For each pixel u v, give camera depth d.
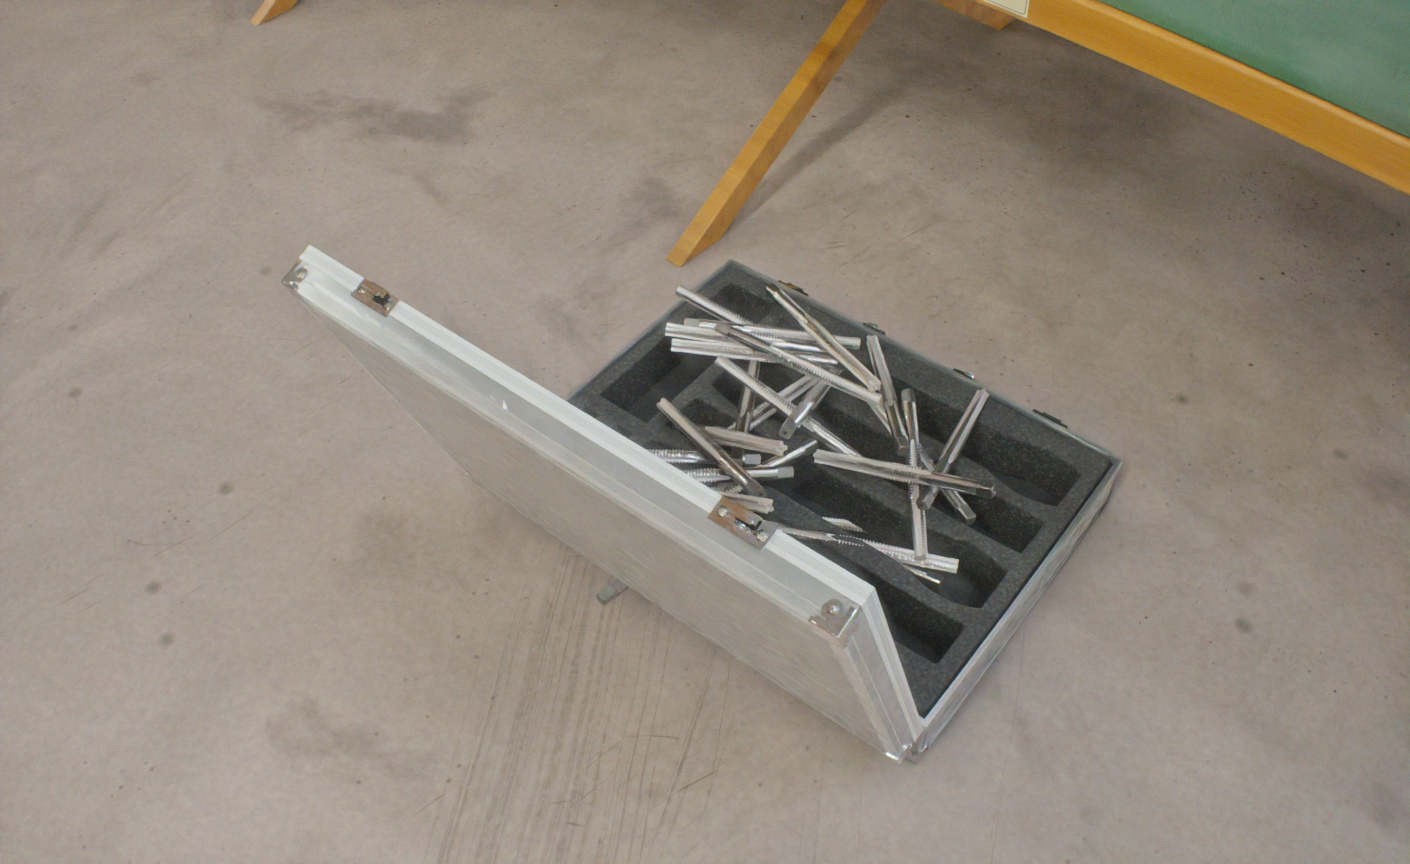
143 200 1.331
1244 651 0.908
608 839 0.824
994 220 1.263
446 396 0.667
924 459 0.961
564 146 1.366
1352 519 0.990
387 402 1.105
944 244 1.238
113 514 1.022
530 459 0.665
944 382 1.029
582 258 1.233
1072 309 1.170
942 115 1.395
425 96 1.448
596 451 0.613
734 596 0.621
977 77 1.451
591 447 0.614
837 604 0.548
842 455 0.958
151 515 1.021
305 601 0.960
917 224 1.260
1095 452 0.974
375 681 0.910
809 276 1.207
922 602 0.884
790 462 0.964
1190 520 0.995
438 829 0.829
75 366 1.150
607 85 1.450
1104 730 0.868
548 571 0.977
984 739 0.868
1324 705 0.872
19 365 1.154
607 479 0.604
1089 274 1.204
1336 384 1.097
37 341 1.177
